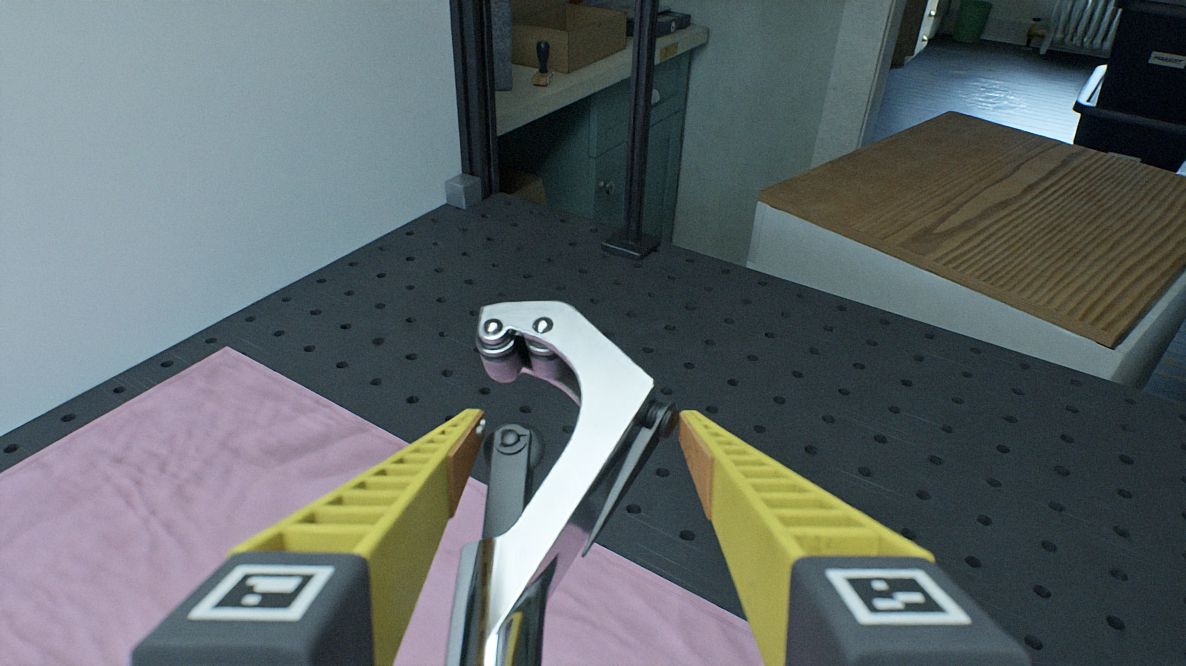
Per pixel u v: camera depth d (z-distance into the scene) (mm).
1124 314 1041
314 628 79
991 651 75
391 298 871
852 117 1806
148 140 692
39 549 566
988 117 4191
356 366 764
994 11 5670
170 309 770
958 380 764
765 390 744
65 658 493
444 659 162
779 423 704
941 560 576
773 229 1371
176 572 552
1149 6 2755
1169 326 1337
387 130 942
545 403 722
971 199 1351
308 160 855
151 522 590
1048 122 4148
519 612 163
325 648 80
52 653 496
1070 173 1467
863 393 743
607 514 182
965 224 1265
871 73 1733
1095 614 537
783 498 123
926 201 1339
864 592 86
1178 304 1246
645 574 560
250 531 585
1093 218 1298
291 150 830
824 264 1315
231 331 810
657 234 2159
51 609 523
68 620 516
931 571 92
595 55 1574
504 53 1360
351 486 128
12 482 621
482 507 611
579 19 1688
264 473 637
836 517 114
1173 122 2875
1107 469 661
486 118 1047
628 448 194
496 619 160
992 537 595
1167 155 2969
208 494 616
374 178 951
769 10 1808
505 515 181
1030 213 1308
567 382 219
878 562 95
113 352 733
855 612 82
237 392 725
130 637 507
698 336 820
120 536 578
